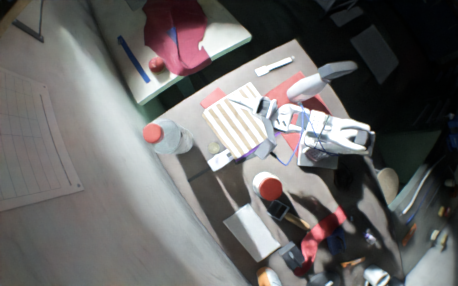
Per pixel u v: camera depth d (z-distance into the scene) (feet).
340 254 1.726
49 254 0.355
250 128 1.775
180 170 1.782
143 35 2.249
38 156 0.512
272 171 1.774
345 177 1.762
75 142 0.806
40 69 0.698
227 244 1.750
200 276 1.131
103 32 2.265
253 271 1.734
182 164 1.784
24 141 0.463
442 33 3.155
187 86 3.300
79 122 0.924
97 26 2.350
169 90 4.809
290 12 4.878
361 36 4.837
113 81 1.915
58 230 0.447
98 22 2.276
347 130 1.134
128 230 0.828
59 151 0.650
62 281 0.333
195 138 1.792
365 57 4.805
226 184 1.773
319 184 1.763
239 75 1.811
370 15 4.877
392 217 1.730
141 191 1.218
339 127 1.034
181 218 1.557
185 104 1.805
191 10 2.228
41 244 0.349
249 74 1.811
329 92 1.797
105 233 0.665
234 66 4.816
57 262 0.364
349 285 1.702
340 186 1.757
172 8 2.236
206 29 2.240
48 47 0.830
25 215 0.348
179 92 4.804
